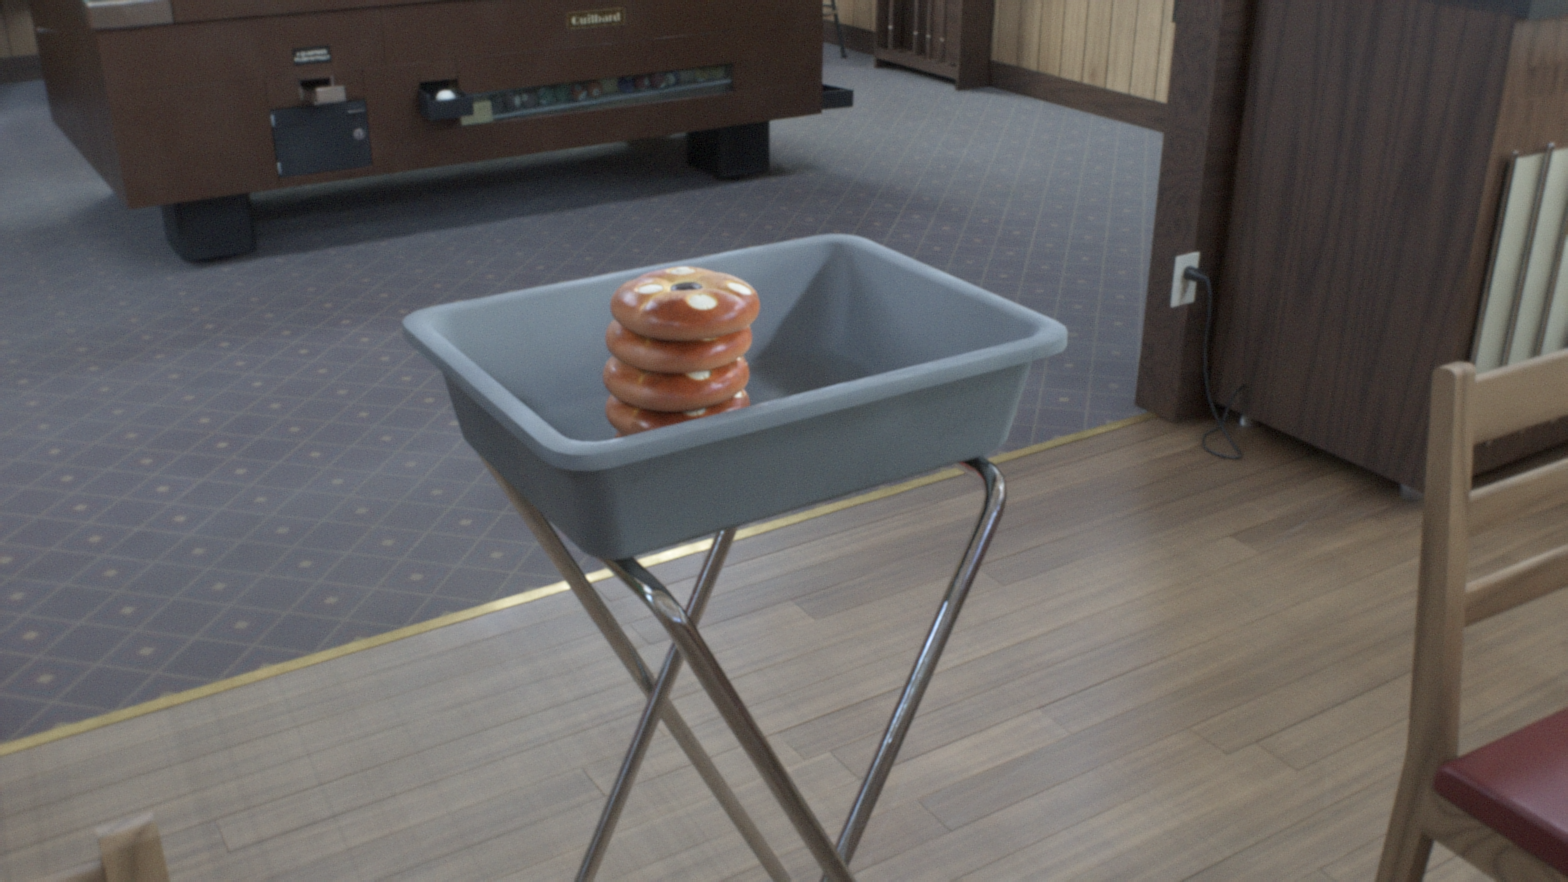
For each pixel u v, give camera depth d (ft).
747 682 8.243
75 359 12.601
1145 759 7.614
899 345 5.283
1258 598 9.065
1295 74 10.110
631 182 17.798
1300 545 9.672
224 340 13.011
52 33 15.578
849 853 4.898
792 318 5.489
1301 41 10.012
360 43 14.456
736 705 4.282
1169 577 9.294
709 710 8.002
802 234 15.889
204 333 13.167
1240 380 11.122
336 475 10.589
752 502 4.303
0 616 8.859
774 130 20.251
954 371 4.386
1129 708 8.025
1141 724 7.890
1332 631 8.726
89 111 14.581
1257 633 8.708
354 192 17.381
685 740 6.097
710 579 5.760
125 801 7.301
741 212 16.645
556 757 7.623
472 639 8.636
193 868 6.864
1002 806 7.276
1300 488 10.424
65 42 14.928
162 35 13.498
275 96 14.206
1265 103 10.374
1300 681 8.255
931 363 4.396
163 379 12.202
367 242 15.612
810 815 4.617
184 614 8.882
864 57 25.097
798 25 16.982
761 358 5.452
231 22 13.770
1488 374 4.917
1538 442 10.545
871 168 18.410
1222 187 10.790
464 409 4.678
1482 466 10.255
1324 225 10.180
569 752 7.662
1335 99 9.886
